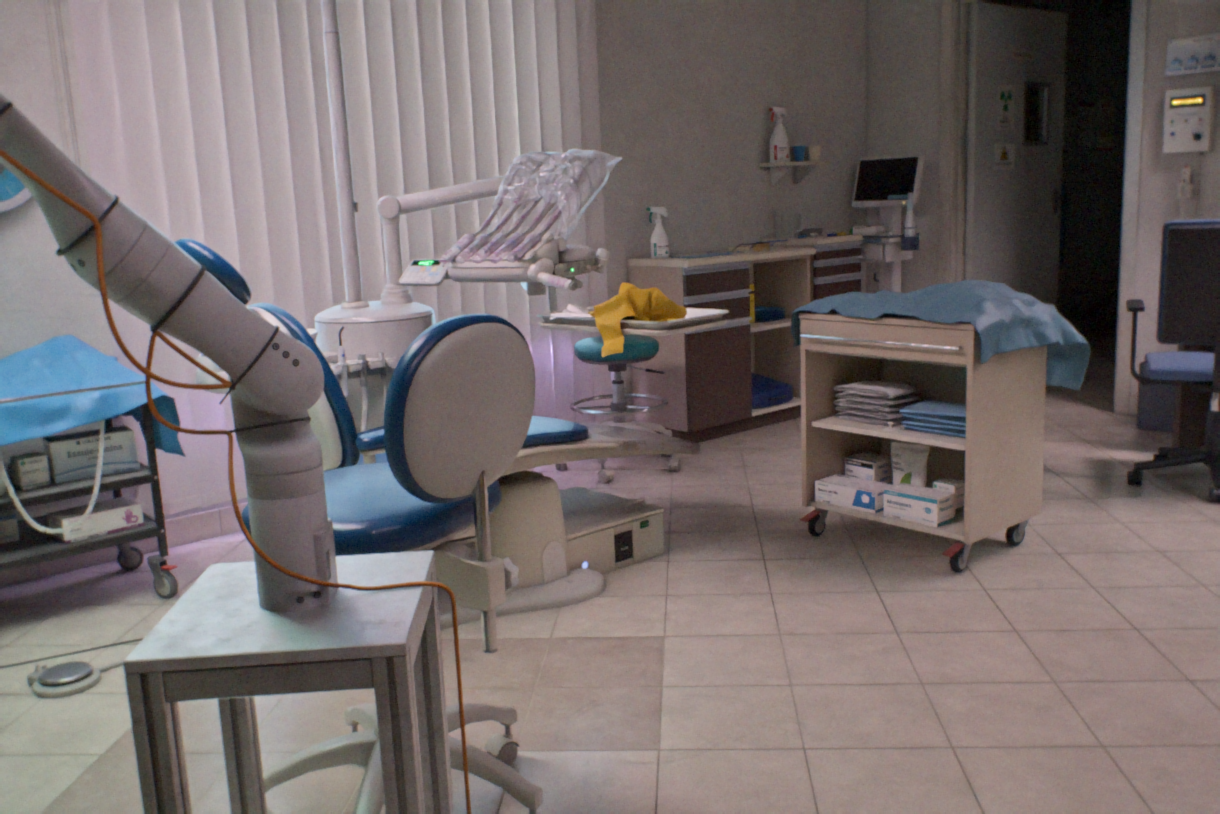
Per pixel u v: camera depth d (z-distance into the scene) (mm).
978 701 2444
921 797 2072
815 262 5446
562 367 4801
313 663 1226
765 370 5698
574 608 3101
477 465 1797
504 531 3138
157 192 3597
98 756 2364
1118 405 5316
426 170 4255
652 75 5058
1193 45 4822
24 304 3442
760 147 5596
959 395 3614
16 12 3336
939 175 5845
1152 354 4192
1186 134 4852
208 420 3791
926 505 3331
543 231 3172
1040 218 6311
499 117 4428
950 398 3641
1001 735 2290
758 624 2931
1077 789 2076
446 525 1837
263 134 3797
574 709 2488
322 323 3535
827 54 5859
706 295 4901
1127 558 3315
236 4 3696
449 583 1873
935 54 5767
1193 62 4826
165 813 1246
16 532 3195
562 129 4640
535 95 4551
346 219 3513
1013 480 3326
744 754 2257
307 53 3883
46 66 3407
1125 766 2150
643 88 5031
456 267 3189
